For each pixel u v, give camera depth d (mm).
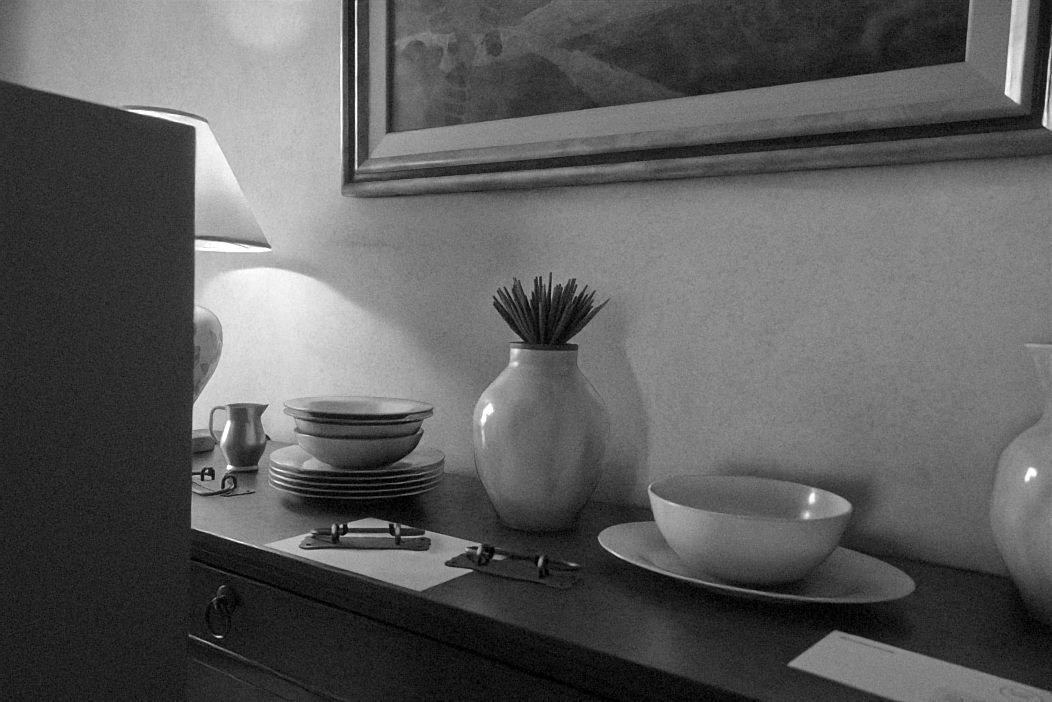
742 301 1186
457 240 1479
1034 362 866
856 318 1099
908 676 704
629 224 1284
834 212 1111
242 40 1800
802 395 1142
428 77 1468
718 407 1211
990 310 1012
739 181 1184
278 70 1737
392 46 1506
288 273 1739
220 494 1249
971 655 760
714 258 1208
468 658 847
